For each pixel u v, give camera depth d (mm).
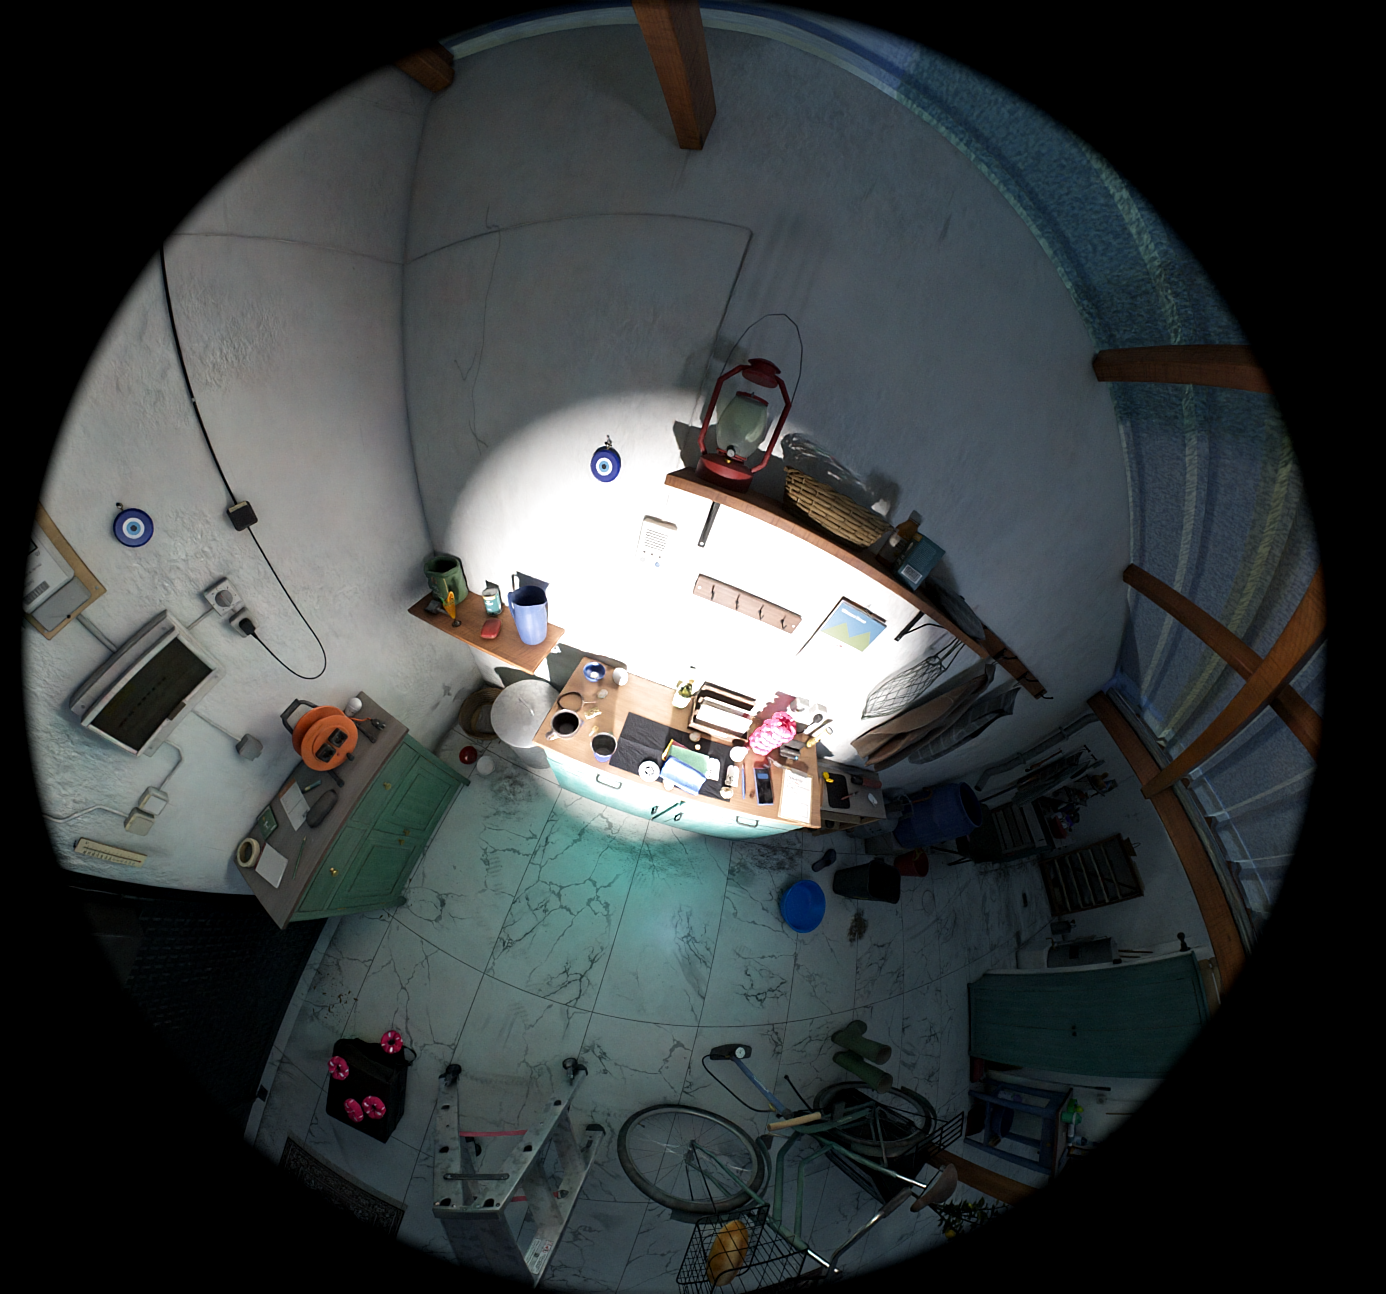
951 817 1032
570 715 895
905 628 685
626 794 1028
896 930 1063
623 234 183
